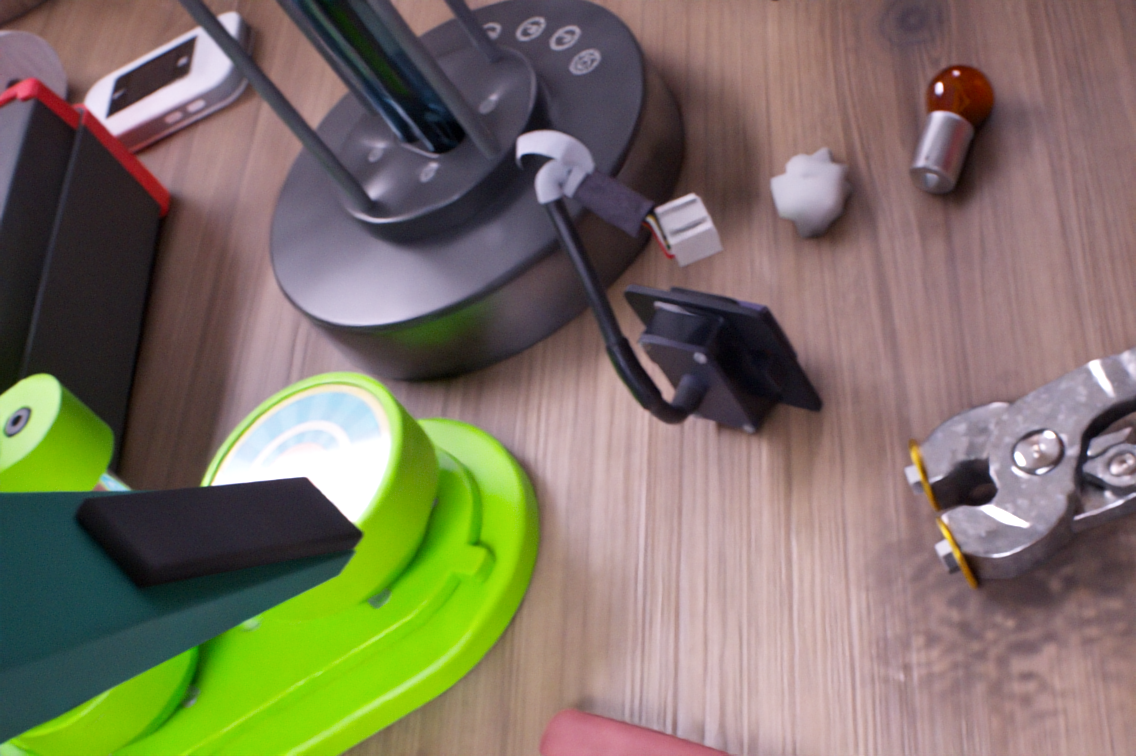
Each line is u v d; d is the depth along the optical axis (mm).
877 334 503
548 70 587
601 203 456
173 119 750
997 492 431
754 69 594
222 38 506
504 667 498
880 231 525
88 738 489
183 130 753
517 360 566
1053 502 422
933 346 491
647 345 479
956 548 425
